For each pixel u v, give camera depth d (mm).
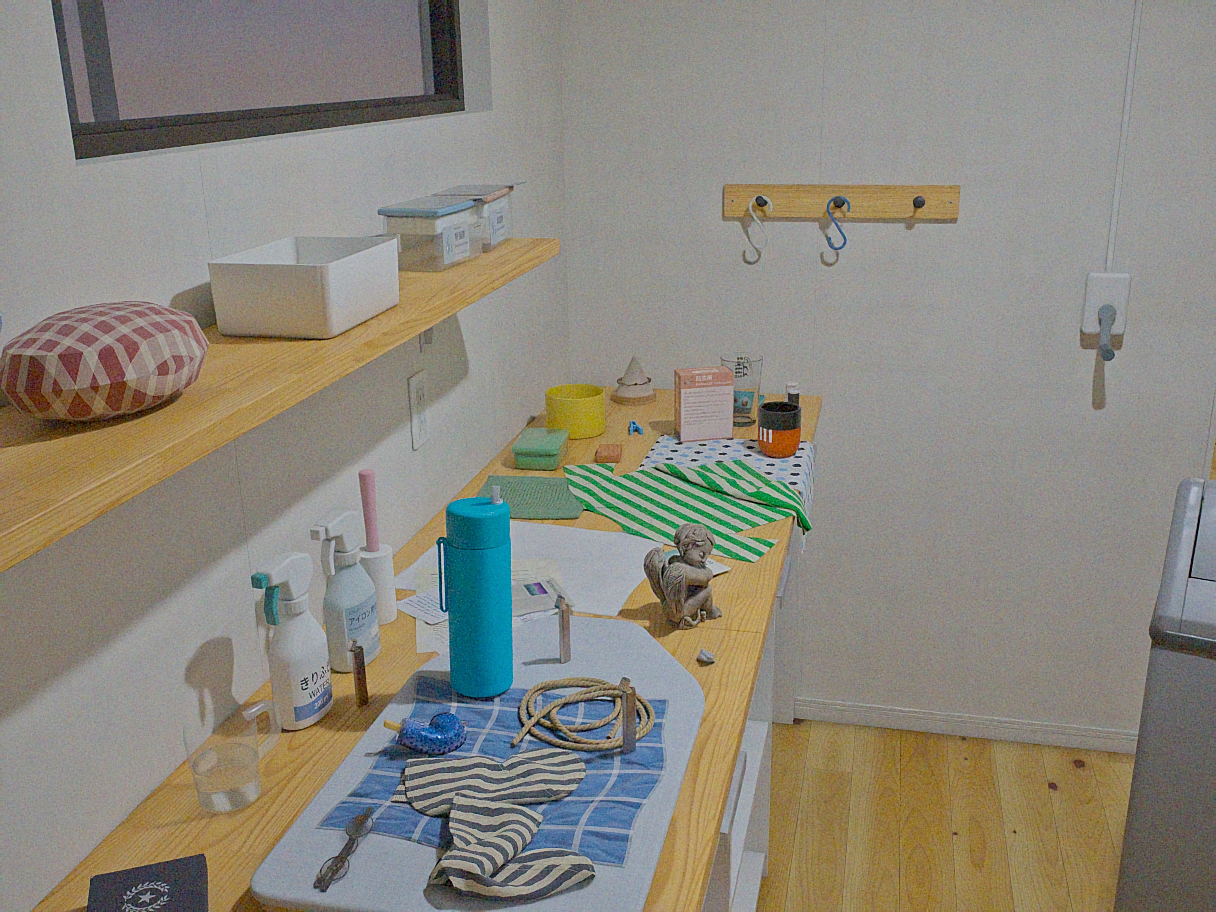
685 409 2348
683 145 2608
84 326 940
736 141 2578
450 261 1644
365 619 1499
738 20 2500
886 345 2639
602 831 1127
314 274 1215
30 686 1073
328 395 1615
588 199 2696
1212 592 2025
